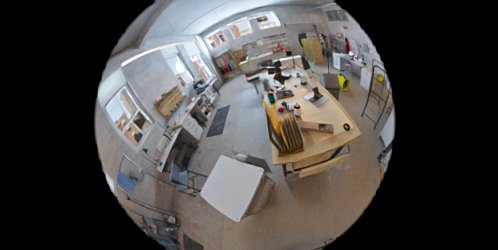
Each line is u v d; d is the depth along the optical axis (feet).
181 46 9.078
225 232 2.363
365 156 1.702
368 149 1.705
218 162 2.604
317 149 1.632
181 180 4.097
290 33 12.406
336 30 5.746
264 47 15.899
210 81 15.703
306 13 7.013
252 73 14.798
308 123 2.055
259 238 1.797
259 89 10.869
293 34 12.407
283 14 9.141
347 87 4.711
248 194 1.669
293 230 1.621
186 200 4.384
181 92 9.197
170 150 5.143
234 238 1.995
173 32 6.411
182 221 2.924
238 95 11.942
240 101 10.605
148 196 2.696
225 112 10.233
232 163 2.414
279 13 9.156
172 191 5.114
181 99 9.107
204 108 10.810
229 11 8.160
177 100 8.539
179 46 8.693
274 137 1.626
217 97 14.753
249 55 17.556
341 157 1.348
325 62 10.119
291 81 3.921
